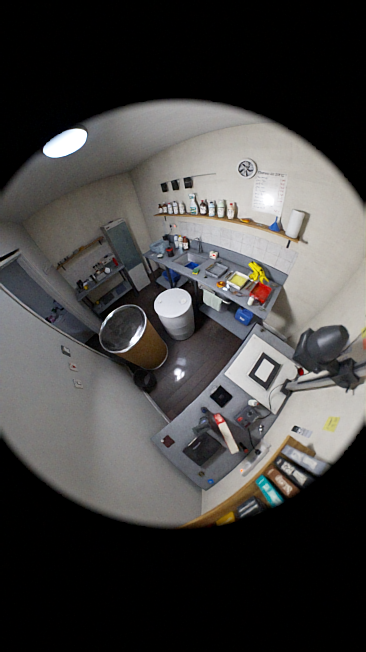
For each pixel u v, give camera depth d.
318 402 0.350
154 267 3.209
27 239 0.843
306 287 0.930
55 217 1.106
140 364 1.482
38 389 0.315
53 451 0.164
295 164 0.306
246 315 1.551
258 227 0.844
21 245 0.672
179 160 0.849
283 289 1.190
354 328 0.332
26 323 0.466
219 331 1.947
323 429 0.205
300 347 0.388
